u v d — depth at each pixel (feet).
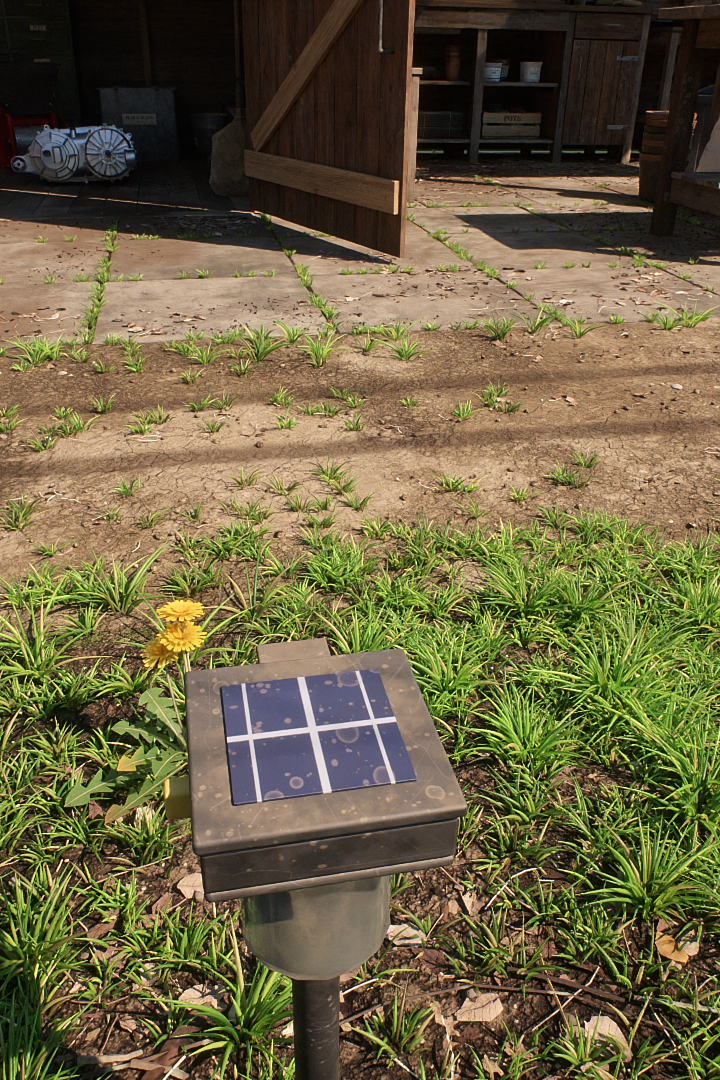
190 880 2.426
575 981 2.167
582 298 8.295
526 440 5.258
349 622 3.539
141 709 3.078
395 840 1.017
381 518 4.315
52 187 14.349
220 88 18.676
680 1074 1.988
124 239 10.483
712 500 4.564
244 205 12.906
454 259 9.740
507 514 4.386
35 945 2.183
